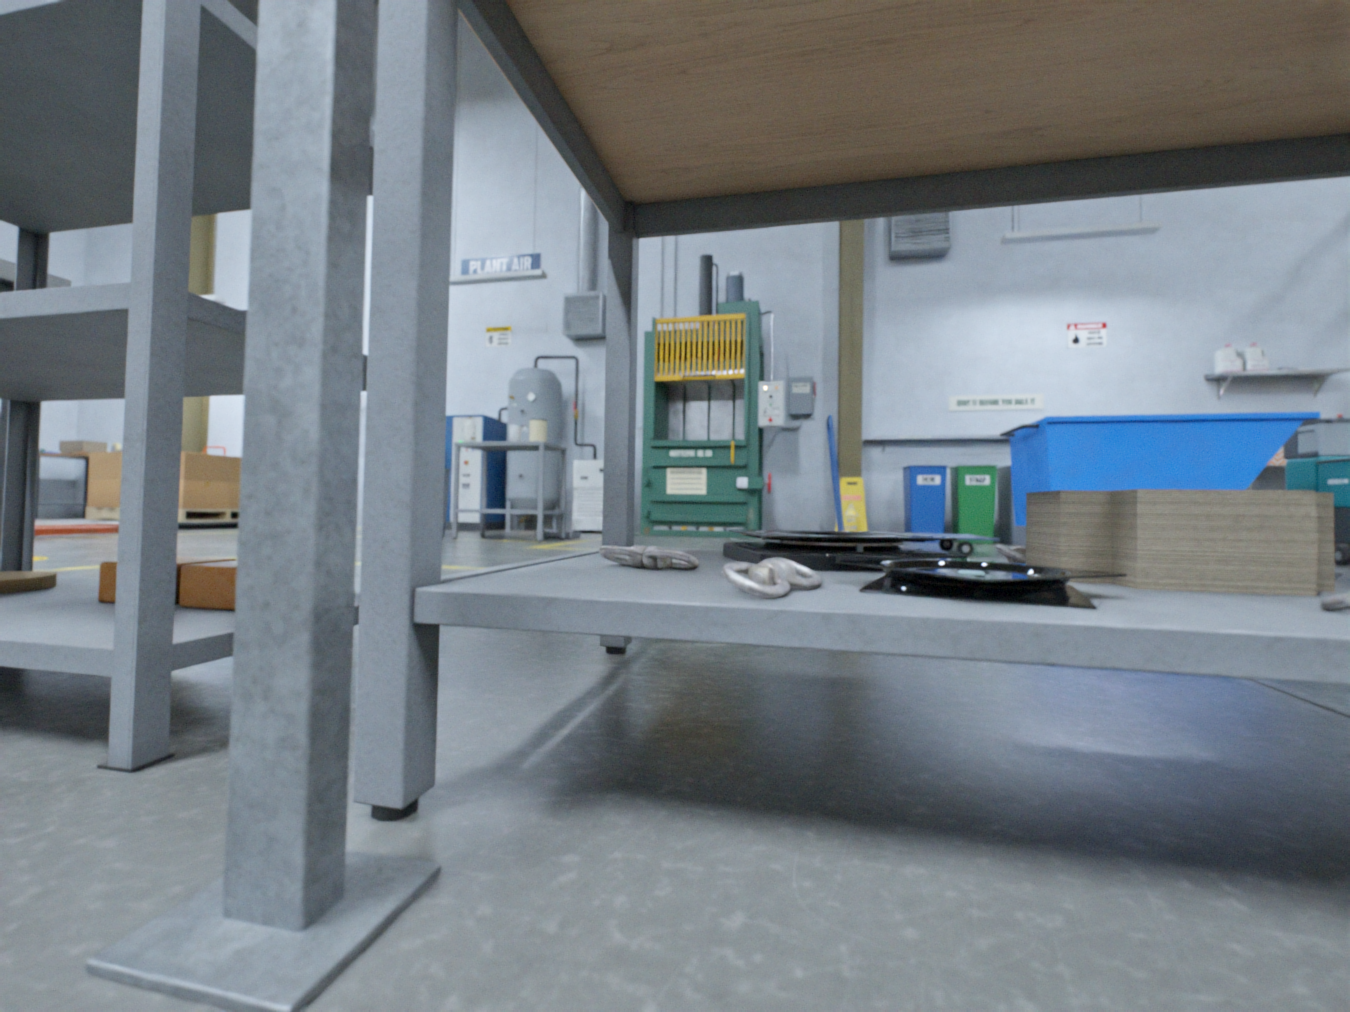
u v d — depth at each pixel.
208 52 0.765
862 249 6.264
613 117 0.937
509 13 0.731
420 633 0.549
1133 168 1.007
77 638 0.683
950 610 0.465
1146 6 0.717
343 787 0.418
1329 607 0.492
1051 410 6.358
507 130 7.911
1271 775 0.665
